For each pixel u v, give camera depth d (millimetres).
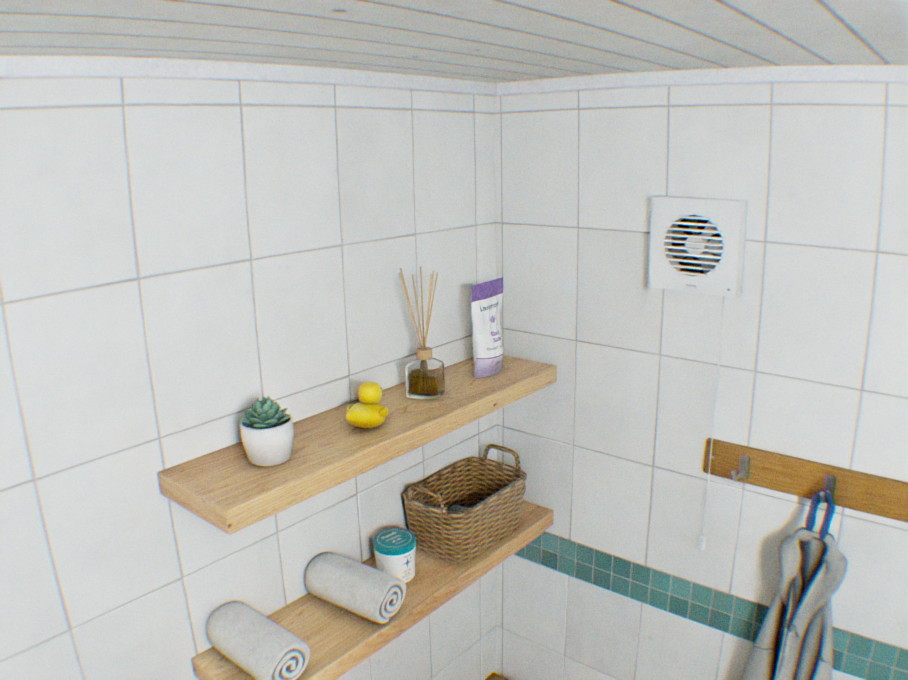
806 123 1193
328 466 1108
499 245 1686
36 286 907
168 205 1044
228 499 999
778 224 1266
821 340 1258
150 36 807
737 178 1297
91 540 1017
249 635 1130
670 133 1362
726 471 1417
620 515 1624
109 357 1006
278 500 1037
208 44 902
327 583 1314
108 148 956
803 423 1310
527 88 1525
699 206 1318
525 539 1610
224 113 1091
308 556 1372
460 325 1636
